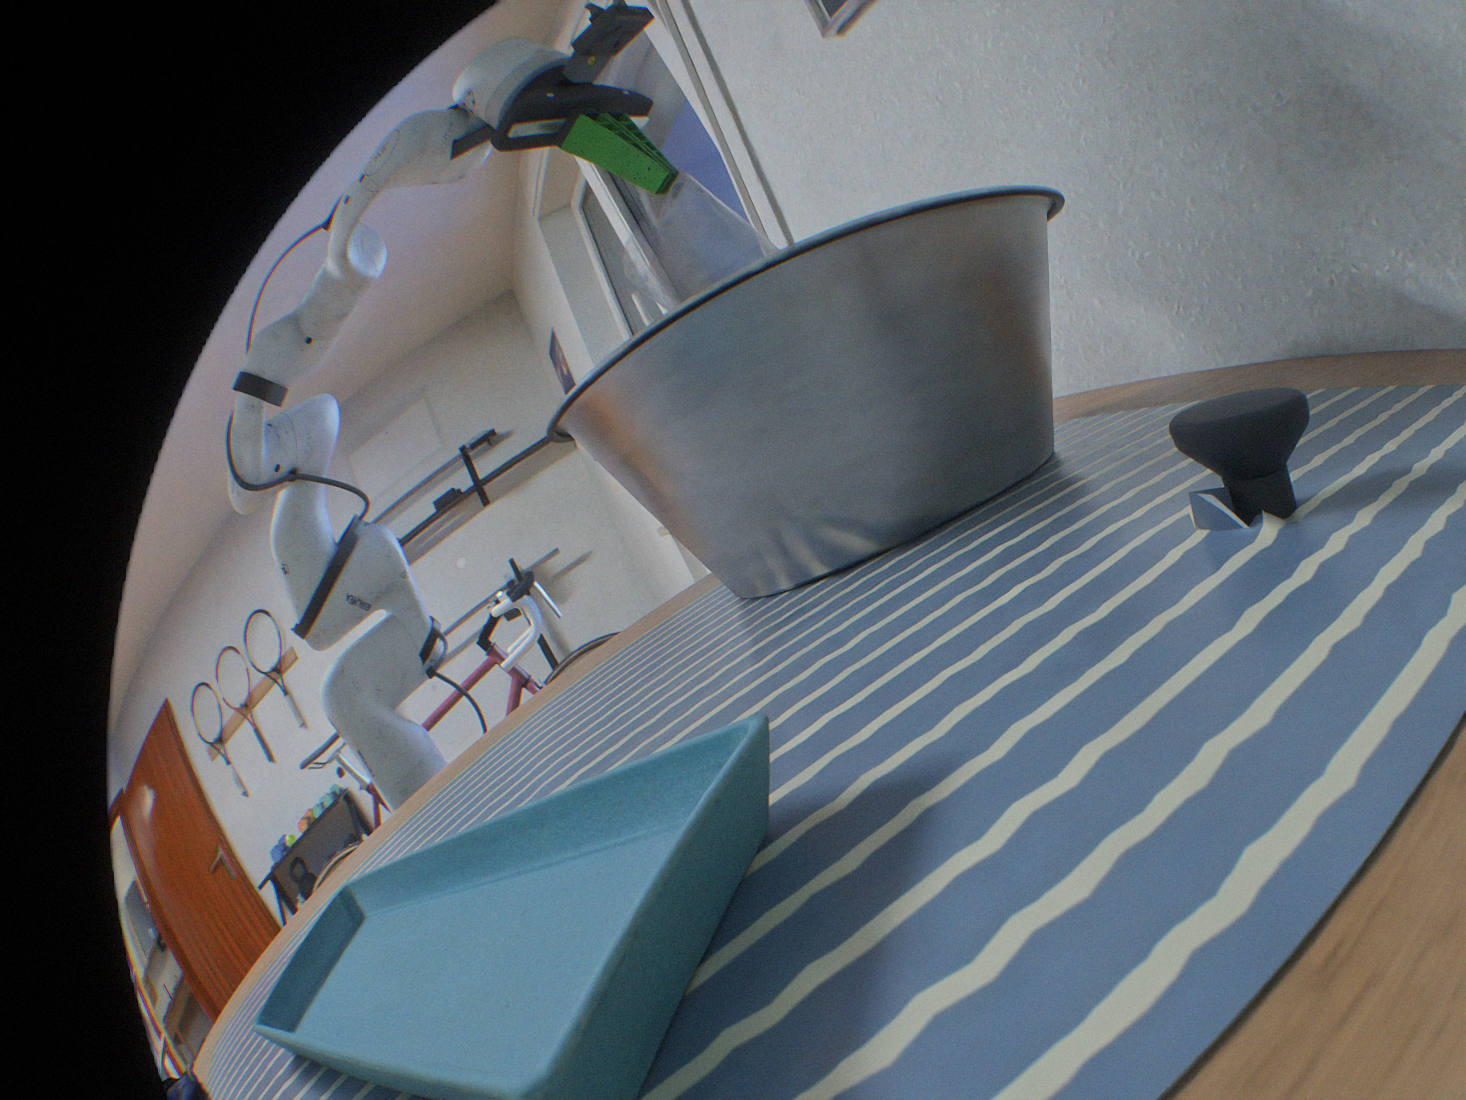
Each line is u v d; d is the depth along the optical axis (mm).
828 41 487
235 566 1919
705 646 319
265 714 2242
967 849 121
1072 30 349
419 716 2876
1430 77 217
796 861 137
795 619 286
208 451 1096
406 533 2625
